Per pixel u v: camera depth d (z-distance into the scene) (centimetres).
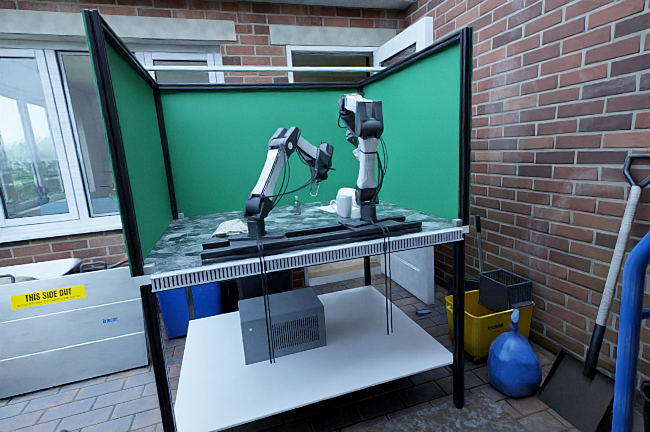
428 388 171.0
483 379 175.0
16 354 187.8
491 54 208.4
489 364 169.5
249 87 199.7
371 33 287.3
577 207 168.6
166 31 244.0
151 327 110.2
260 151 210.2
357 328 186.9
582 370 153.0
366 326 188.4
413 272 267.9
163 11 242.4
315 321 168.5
